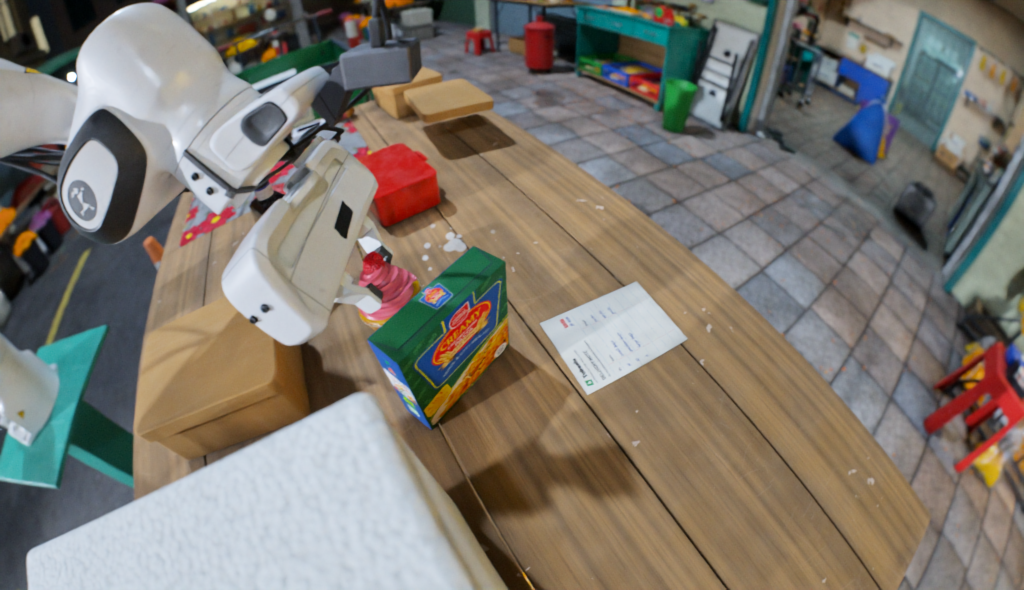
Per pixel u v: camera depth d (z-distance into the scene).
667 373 0.391
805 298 1.433
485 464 0.338
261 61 5.334
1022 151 0.628
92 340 0.454
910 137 3.539
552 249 0.526
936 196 2.251
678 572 0.257
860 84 4.058
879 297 1.406
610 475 0.324
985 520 0.530
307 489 0.122
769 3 1.755
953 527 0.600
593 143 2.364
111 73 0.124
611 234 0.544
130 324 1.492
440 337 0.296
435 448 0.350
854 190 2.114
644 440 0.344
